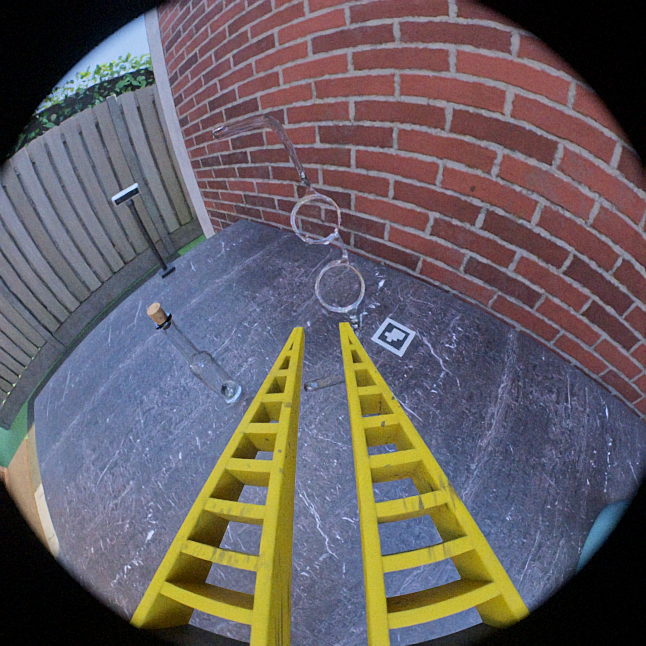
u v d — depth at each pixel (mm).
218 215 1066
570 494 166
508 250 362
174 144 833
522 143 206
